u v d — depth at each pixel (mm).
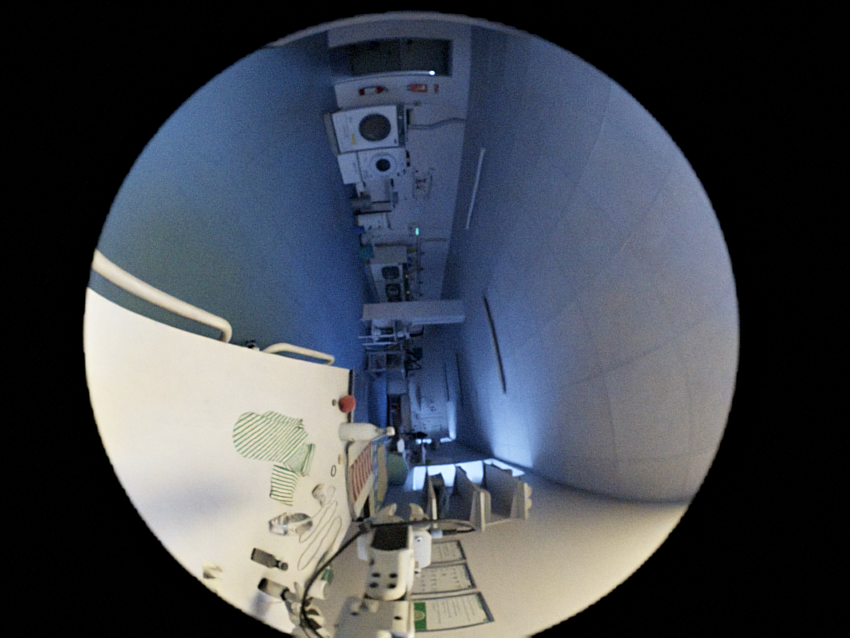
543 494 1161
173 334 160
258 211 1215
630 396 766
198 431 178
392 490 1796
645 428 608
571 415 1302
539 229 1572
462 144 3071
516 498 984
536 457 1731
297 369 493
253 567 138
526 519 844
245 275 1174
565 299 1380
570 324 1345
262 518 238
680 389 417
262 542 202
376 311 4662
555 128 888
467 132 2678
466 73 1614
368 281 5670
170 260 548
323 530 434
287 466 373
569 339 1364
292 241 1790
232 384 268
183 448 142
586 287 1135
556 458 1407
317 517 430
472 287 3868
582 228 1058
